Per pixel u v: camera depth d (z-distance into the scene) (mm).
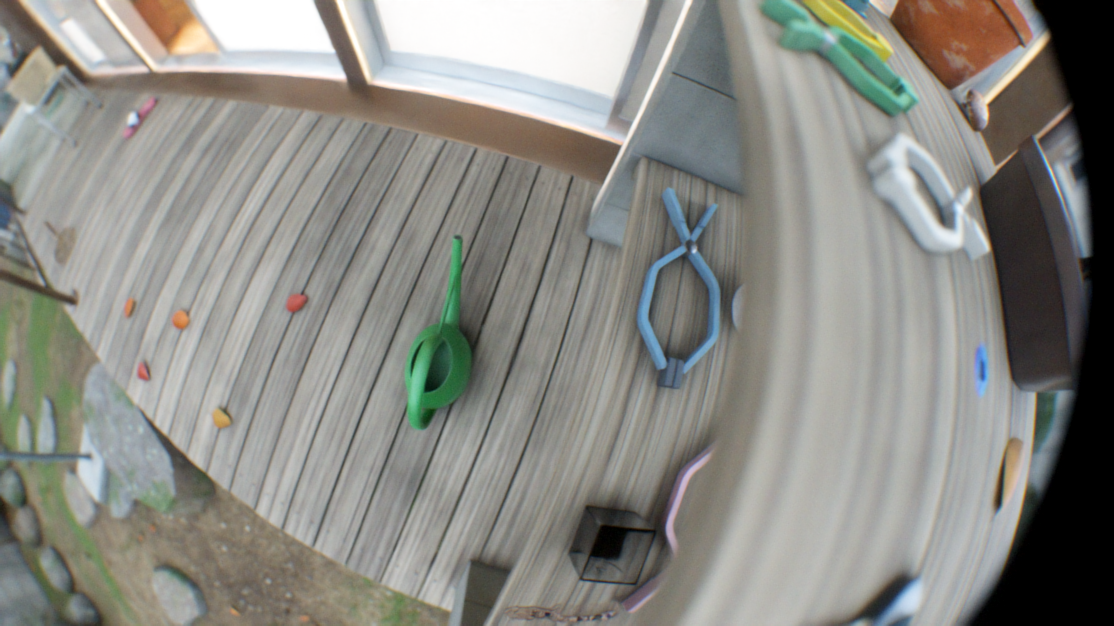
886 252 80
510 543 671
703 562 60
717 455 80
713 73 364
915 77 128
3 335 1235
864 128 101
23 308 1318
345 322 878
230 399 807
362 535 683
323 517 706
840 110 104
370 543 675
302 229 980
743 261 105
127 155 1202
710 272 469
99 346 863
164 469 855
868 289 76
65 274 989
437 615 840
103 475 898
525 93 1120
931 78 135
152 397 802
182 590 757
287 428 782
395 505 713
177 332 879
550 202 971
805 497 57
